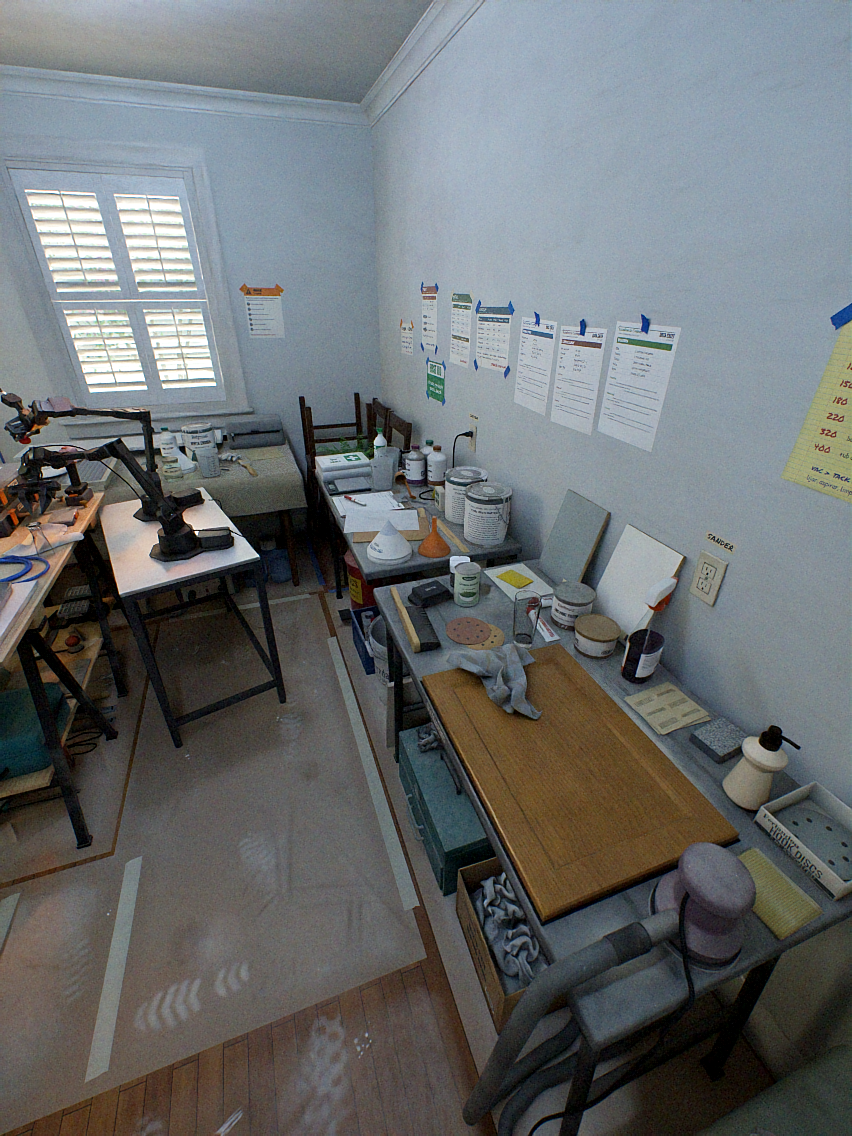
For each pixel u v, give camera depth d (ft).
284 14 5.924
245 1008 4.169
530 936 4.161
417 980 4.340
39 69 7.351
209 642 8.514
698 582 3.735
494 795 2.921
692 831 2.724
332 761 6.356
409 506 6.997
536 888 2.466
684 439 3.667
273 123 8.679
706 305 3.318
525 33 4.605
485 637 4.355
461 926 4.671
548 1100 3.693
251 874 5.127
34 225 8.297
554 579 5.174
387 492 7.465
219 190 8.859
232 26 6.190
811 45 2.524
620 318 4.071
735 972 2.236
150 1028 4.057
